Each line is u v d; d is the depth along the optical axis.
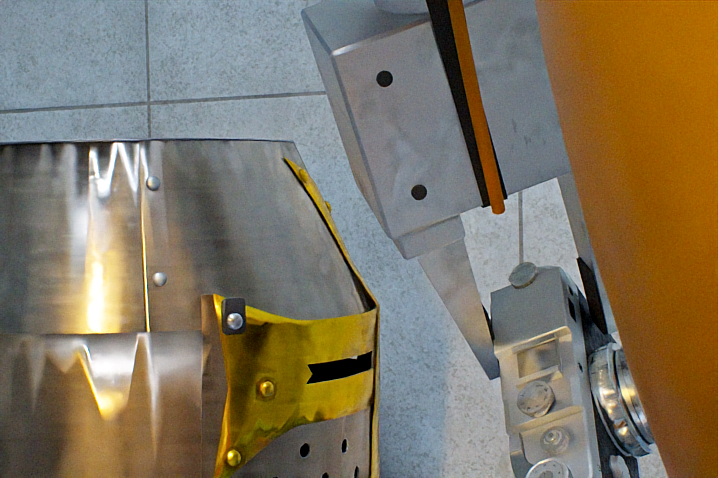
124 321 0.809
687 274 0.128
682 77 0.123
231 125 1.135
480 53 0.590
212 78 1.142
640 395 0.151
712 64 0.120
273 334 0.825
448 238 0.632
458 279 0.648
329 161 1.093
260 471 0.826
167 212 0.818
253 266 0.834
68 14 1.211
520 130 0.608
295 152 0.906
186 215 0.821
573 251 1.001
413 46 0.583
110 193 0.816
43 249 0.816
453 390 1.049
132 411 0.807
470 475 1.045
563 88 0.145
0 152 0.833
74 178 0.818
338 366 0.974
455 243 0.639
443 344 1.052
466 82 0.581
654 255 0.132
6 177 0.829
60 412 0.808
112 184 0.817
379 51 0.581
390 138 0.596
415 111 0.594
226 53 1.135
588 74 0.136
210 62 1.143
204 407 0.813
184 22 1.153
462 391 1.046
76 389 0.807
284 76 1.110
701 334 0.129
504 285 1.027
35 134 1.233
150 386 0.808
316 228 0.884
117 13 1.186
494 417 1.034
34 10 1.229
